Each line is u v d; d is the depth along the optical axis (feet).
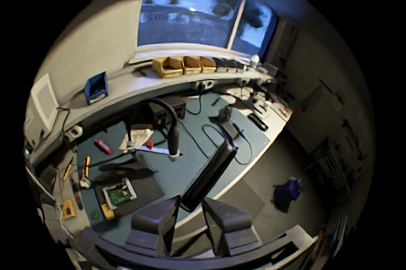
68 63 0.505
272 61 4.475
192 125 2.253
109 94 1.121
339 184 3.810
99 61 1.023
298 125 7.018
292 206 4.254
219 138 2.181
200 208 1.377
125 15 0.641
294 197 3.334
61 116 0.715
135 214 0.182
